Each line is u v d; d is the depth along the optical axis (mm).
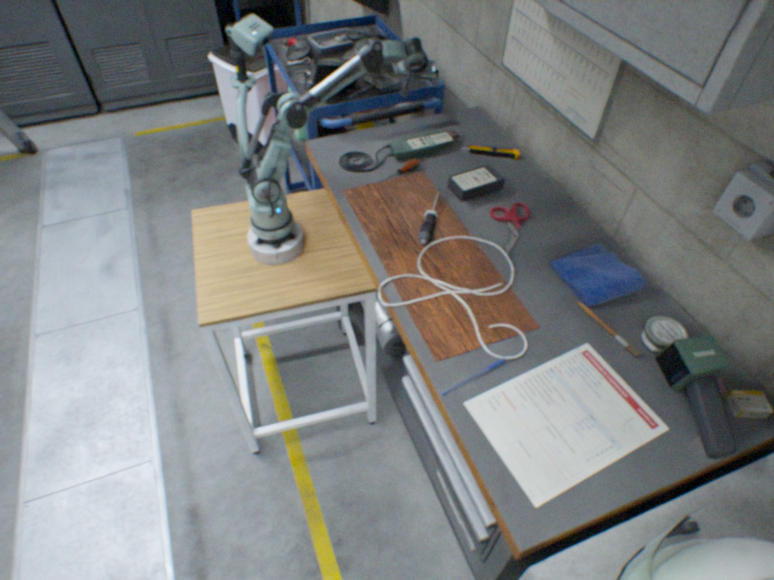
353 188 1366
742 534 802
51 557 1544
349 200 1333
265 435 1693
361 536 1595
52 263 2358
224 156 2937
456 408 942
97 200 2661
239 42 1262
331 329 2126
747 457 1058
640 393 966
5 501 1655
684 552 733
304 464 1745
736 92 599
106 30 2891
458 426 918
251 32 1253
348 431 1826
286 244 1343
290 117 1102
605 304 1111
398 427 1838
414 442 1615
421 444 1605
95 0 2776
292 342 2080
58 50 2873
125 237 2477
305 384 1951
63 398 1899
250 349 2056
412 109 1538
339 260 1370
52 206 2626
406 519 1629
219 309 1255
